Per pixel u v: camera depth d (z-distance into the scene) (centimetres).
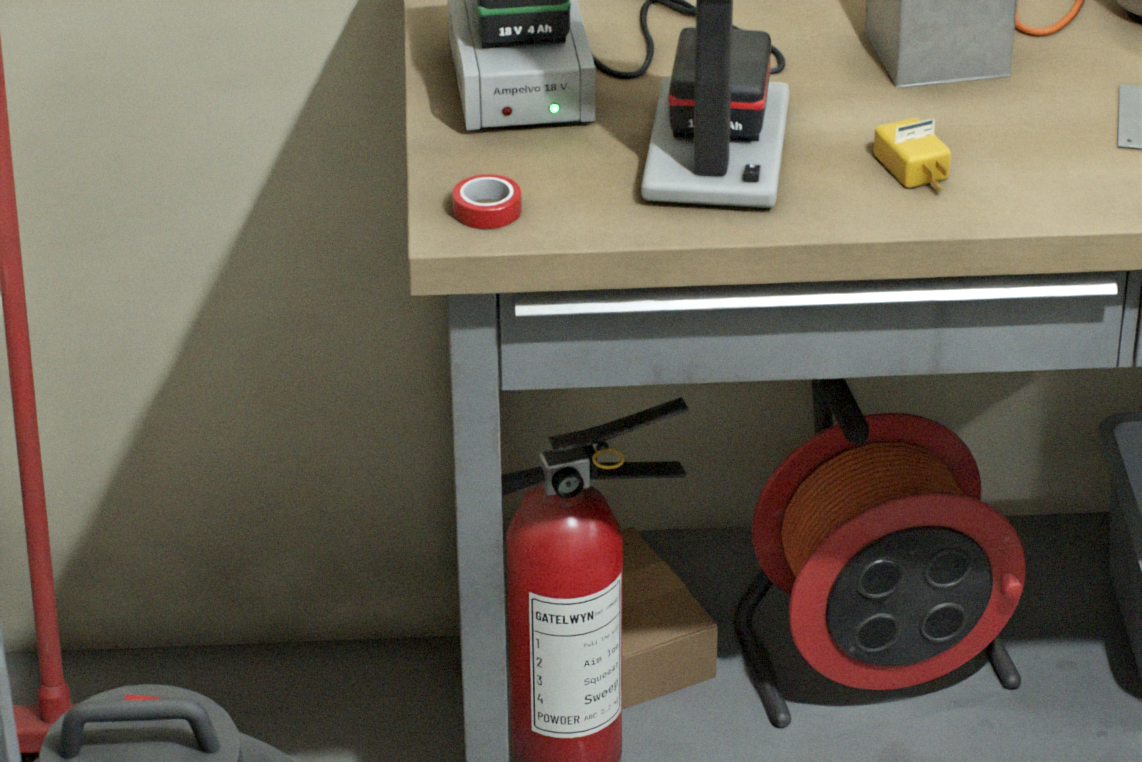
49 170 312.1
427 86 270.6
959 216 252.9
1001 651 313.5
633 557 318.1
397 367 328.4
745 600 318.2
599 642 290.4
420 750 334.6
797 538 303.9
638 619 310.0
